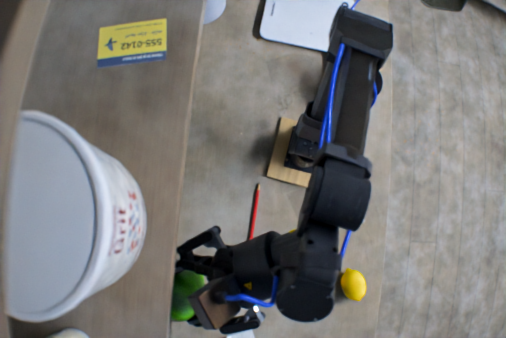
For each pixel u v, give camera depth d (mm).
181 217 906
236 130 931
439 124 1818
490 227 1757
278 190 915
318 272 366
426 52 1865
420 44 1870
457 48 1872
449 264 1735
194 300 409
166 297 419
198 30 456
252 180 917
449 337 1689
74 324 413
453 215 1764
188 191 913
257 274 443
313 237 400
